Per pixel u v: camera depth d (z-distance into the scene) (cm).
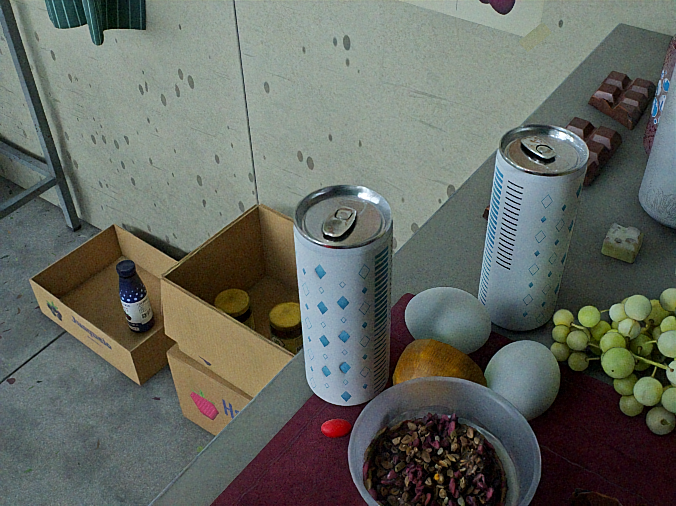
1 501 144.0
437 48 106.8
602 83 73.9
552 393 44.3
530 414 44.0
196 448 151.9
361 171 130.2
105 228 201.2
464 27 102.3
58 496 144.5
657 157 57.6
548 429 46.0
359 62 116.8
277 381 49.7
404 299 54.5
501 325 52.1
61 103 178.1
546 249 47.1
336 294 40.9
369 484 36.9
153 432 155.0
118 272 163.1
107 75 160.0
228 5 126.8
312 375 47.0
